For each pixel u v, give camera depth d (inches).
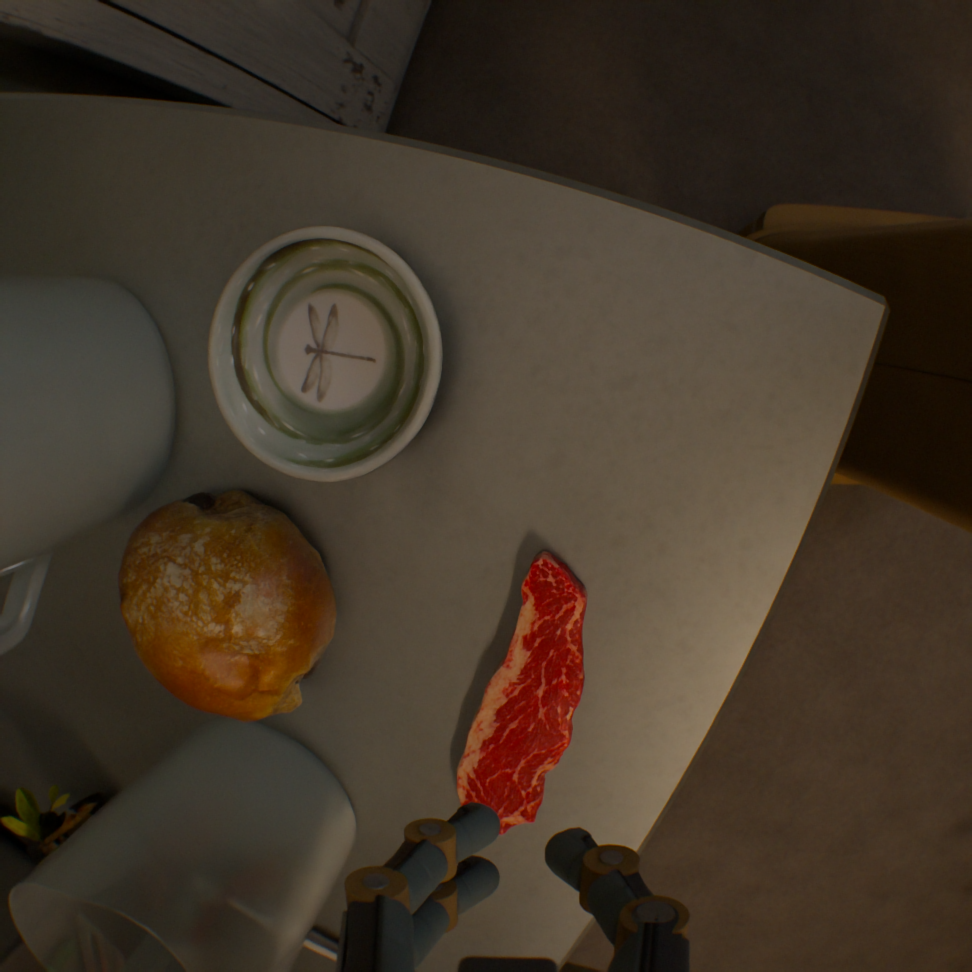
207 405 11.66
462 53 40.53
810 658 44.37
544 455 10.66
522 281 10.17
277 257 10.07
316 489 11.55
